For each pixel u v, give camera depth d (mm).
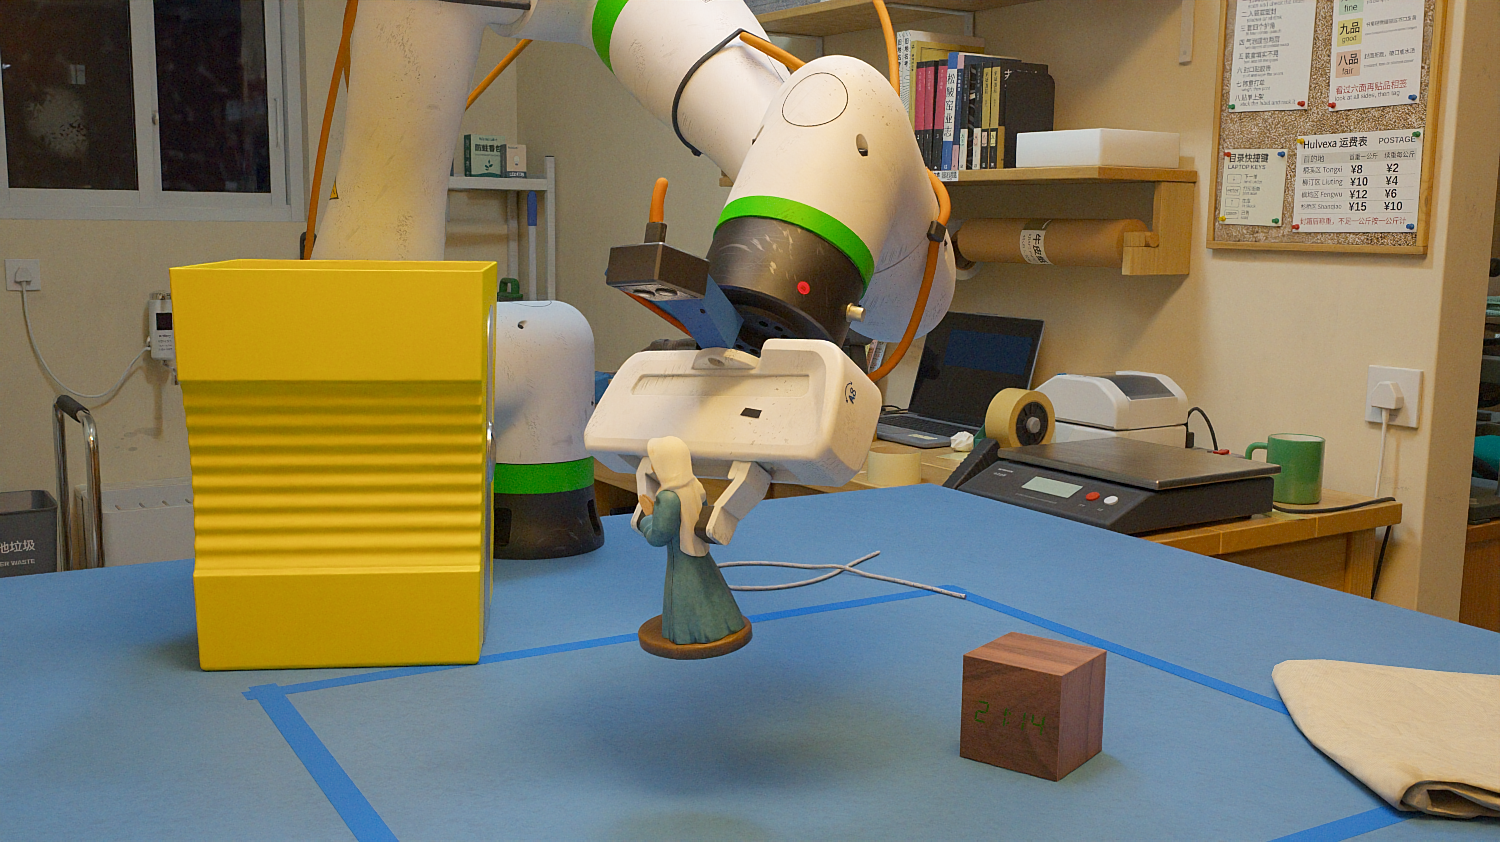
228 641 1076
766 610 1269
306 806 837
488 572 1197
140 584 1330
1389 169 2127
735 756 924
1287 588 1370
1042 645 940
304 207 4452
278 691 1037
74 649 1131
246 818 820
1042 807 850
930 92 2663
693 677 1082
